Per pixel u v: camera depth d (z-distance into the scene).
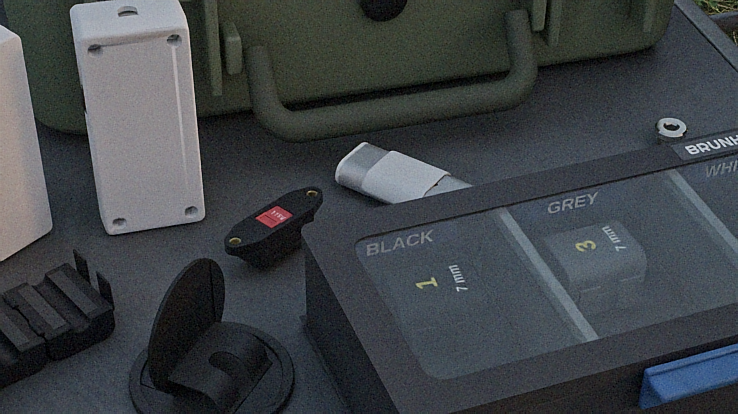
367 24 0.611
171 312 0.481
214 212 0.580
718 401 0.493
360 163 0.589
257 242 0.538
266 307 0.540
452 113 0.609
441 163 0.612
